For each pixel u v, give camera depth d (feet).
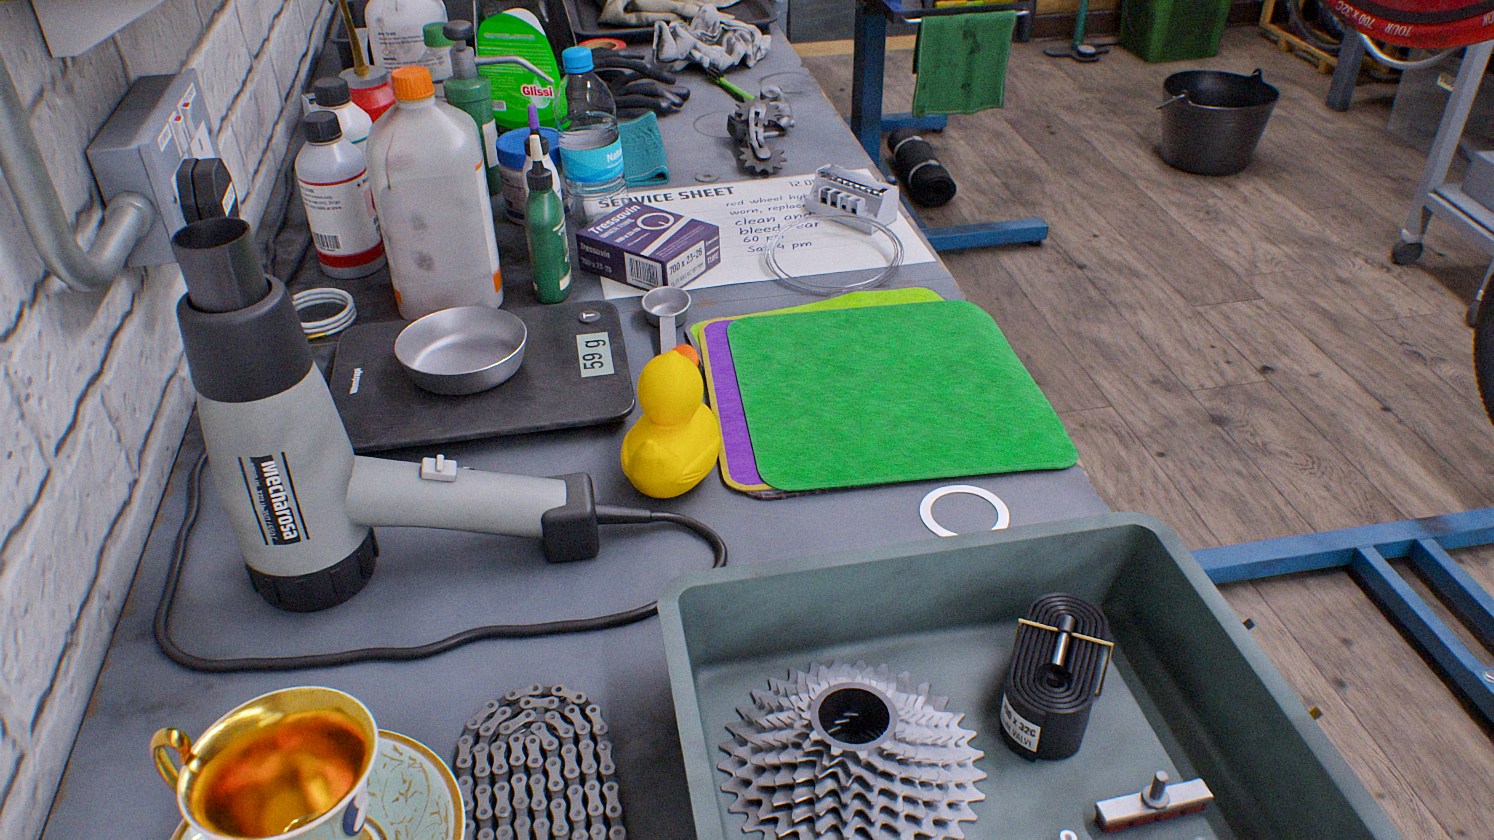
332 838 1.595
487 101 3.616
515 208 3.559
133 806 1.869
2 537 1.849
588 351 2.870
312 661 2.096
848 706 1.911
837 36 15.068
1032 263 9.887
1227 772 1.871
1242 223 10.455
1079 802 1.835
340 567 2.187
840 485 2.487
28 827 1.825
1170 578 2.017
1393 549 6.667
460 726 1.993
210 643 2.161
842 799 1.765
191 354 1.916
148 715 2.023
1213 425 7.932
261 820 1.700
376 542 2.294
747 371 2.846
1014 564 2.079
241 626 2.196
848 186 3.566
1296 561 6.569
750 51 4.686
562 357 2.852
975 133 12.290
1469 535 6.721
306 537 2.106
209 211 2.507
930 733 1.865
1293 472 7.498
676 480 2.399
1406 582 6.655
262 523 2.068
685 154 4.033
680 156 4.020
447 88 3.561
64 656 2.014
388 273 3.347
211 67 3.343
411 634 2.173
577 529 2.274
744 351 2.922
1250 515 7.155
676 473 2.390
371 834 1.789
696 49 4.630
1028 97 13.146
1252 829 1.791
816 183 3.621
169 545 2.389
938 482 2.523
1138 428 7.916
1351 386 8.296
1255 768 1.808
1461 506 7.197
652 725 1.989
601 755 1.910
